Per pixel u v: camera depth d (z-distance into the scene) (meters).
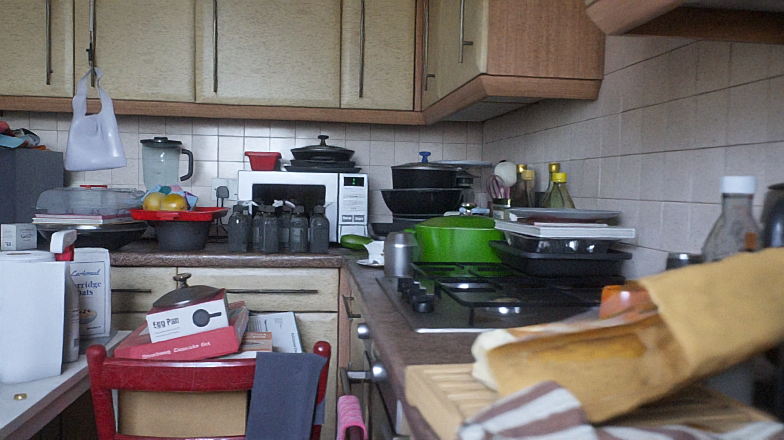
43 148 2.293
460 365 0.688
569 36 1.625
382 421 1.190
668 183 1.338
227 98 2.320
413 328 1.016
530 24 1.611
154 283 2.061
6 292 1.255
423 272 1.388
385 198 2.313
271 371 1.334
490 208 2.132
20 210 2.095
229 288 2.091
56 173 2.308
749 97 1.096
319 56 2.364
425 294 1.232
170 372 1.307
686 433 0.389
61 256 1.402
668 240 1.334
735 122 1.131
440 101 2.094
